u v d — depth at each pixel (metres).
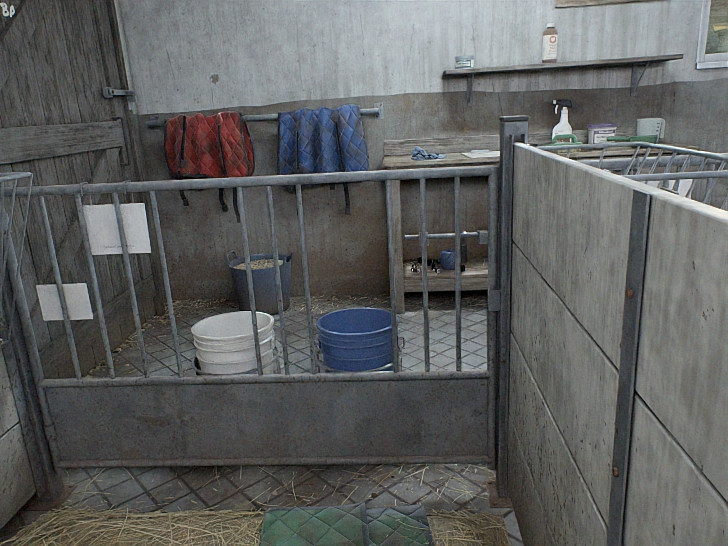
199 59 3.322
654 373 0.643
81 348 2.635
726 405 0.500
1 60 2.185
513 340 1.493
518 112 3.291
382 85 3.298
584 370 0.901
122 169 3.110
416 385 1.671
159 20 3.276
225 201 3.548
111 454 1.806
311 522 1.505
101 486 1.900
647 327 0.657
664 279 0.610
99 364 2.835
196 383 1.704
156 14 3.268
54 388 1.751
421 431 1.713
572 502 0.994
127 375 2.702
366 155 3.283
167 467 1.979
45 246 2.435
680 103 3.224
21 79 2.325
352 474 1.884
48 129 2.450
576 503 0.970
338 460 1.748
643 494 0.690
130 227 1.603
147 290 3.318
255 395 1.714
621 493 0.741
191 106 3.400
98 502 1.823
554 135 3.207
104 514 1.636
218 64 3.323
